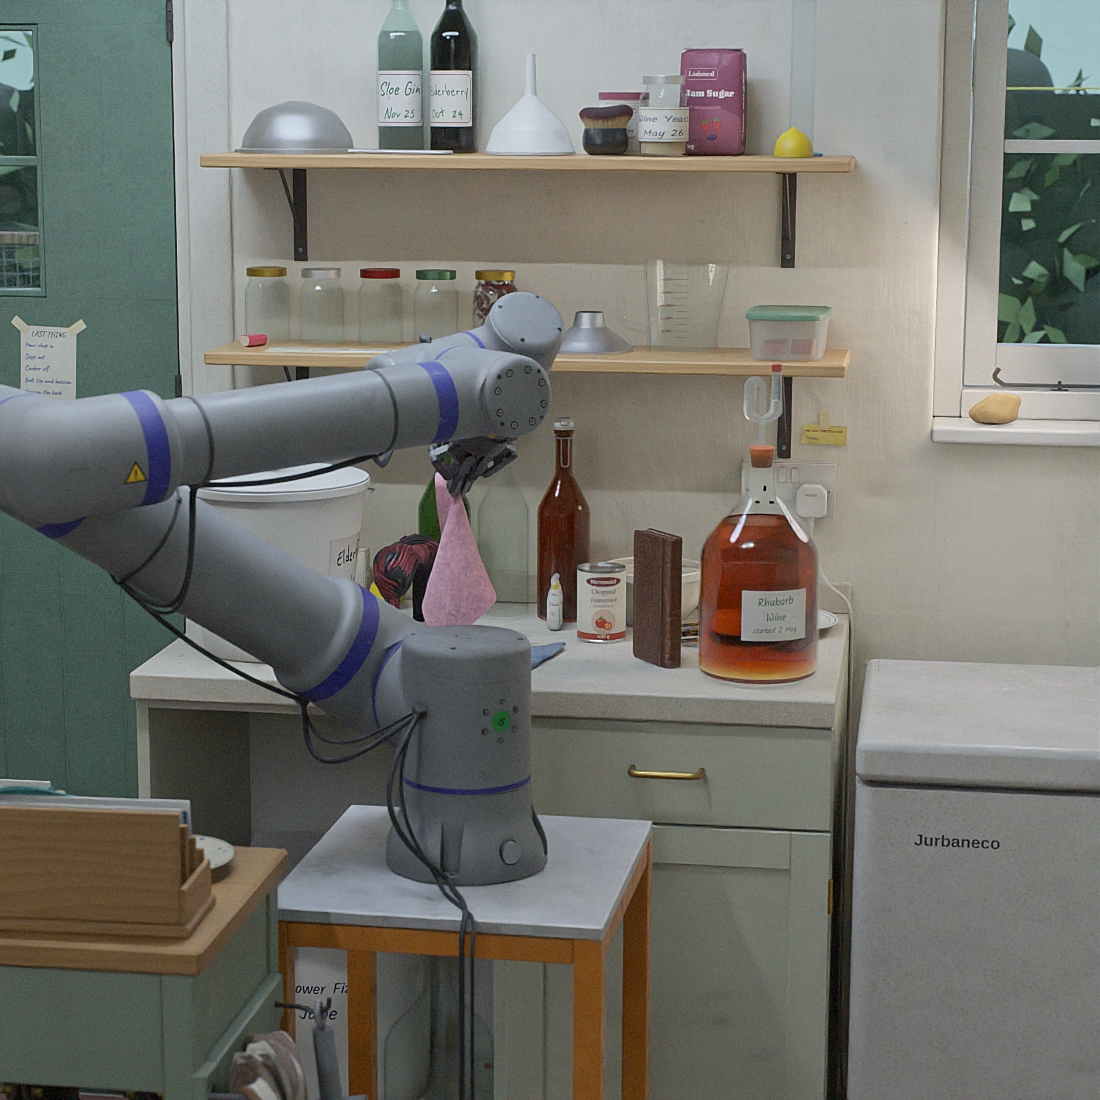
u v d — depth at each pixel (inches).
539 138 147.39
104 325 160.44
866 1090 136.63
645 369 146.77
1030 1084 135.13
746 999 138.22
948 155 154.21
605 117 145.56
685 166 144.29
